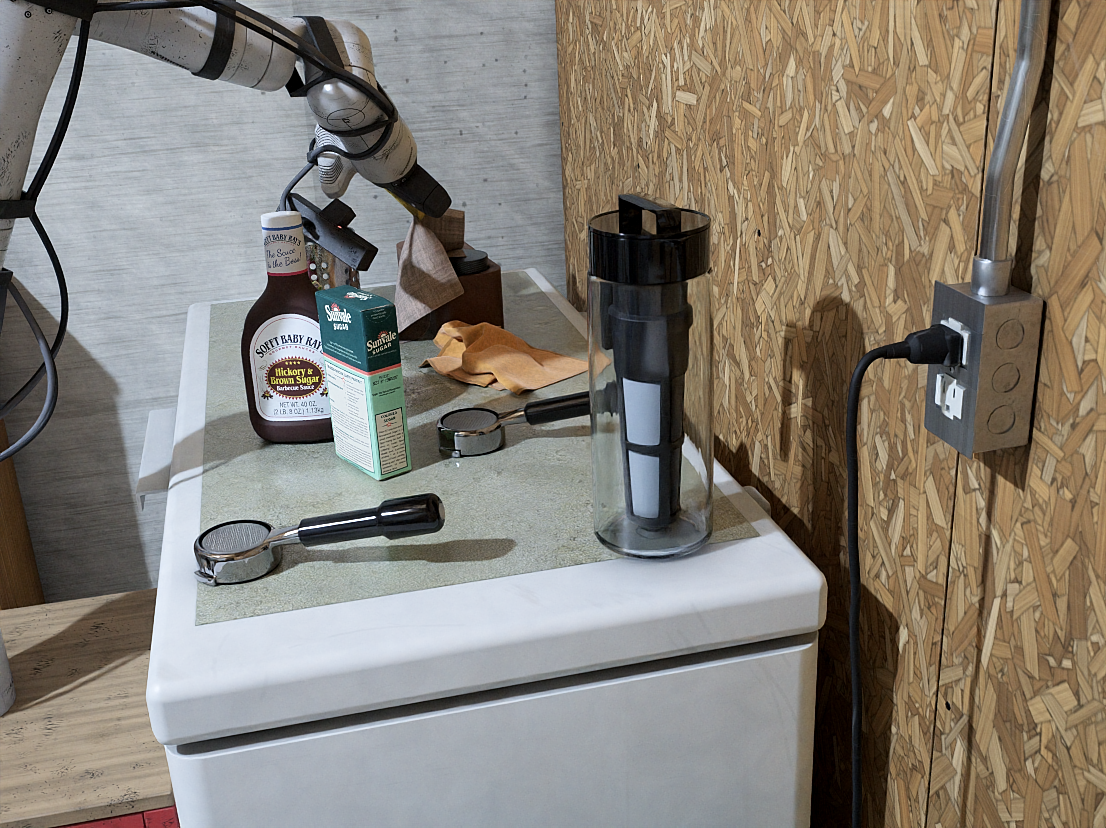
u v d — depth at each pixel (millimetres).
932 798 1040
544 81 1970
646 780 1025
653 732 1009
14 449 1106
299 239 1241
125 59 1809
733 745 1034
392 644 930
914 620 1030
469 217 2019
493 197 2017
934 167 908
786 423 1242
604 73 1713
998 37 811
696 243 939
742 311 1320
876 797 1148
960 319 811
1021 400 818
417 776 967
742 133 1257
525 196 2030
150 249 1914
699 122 1374
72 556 2060
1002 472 872
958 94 865
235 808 937
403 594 997
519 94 1968
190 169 1886
